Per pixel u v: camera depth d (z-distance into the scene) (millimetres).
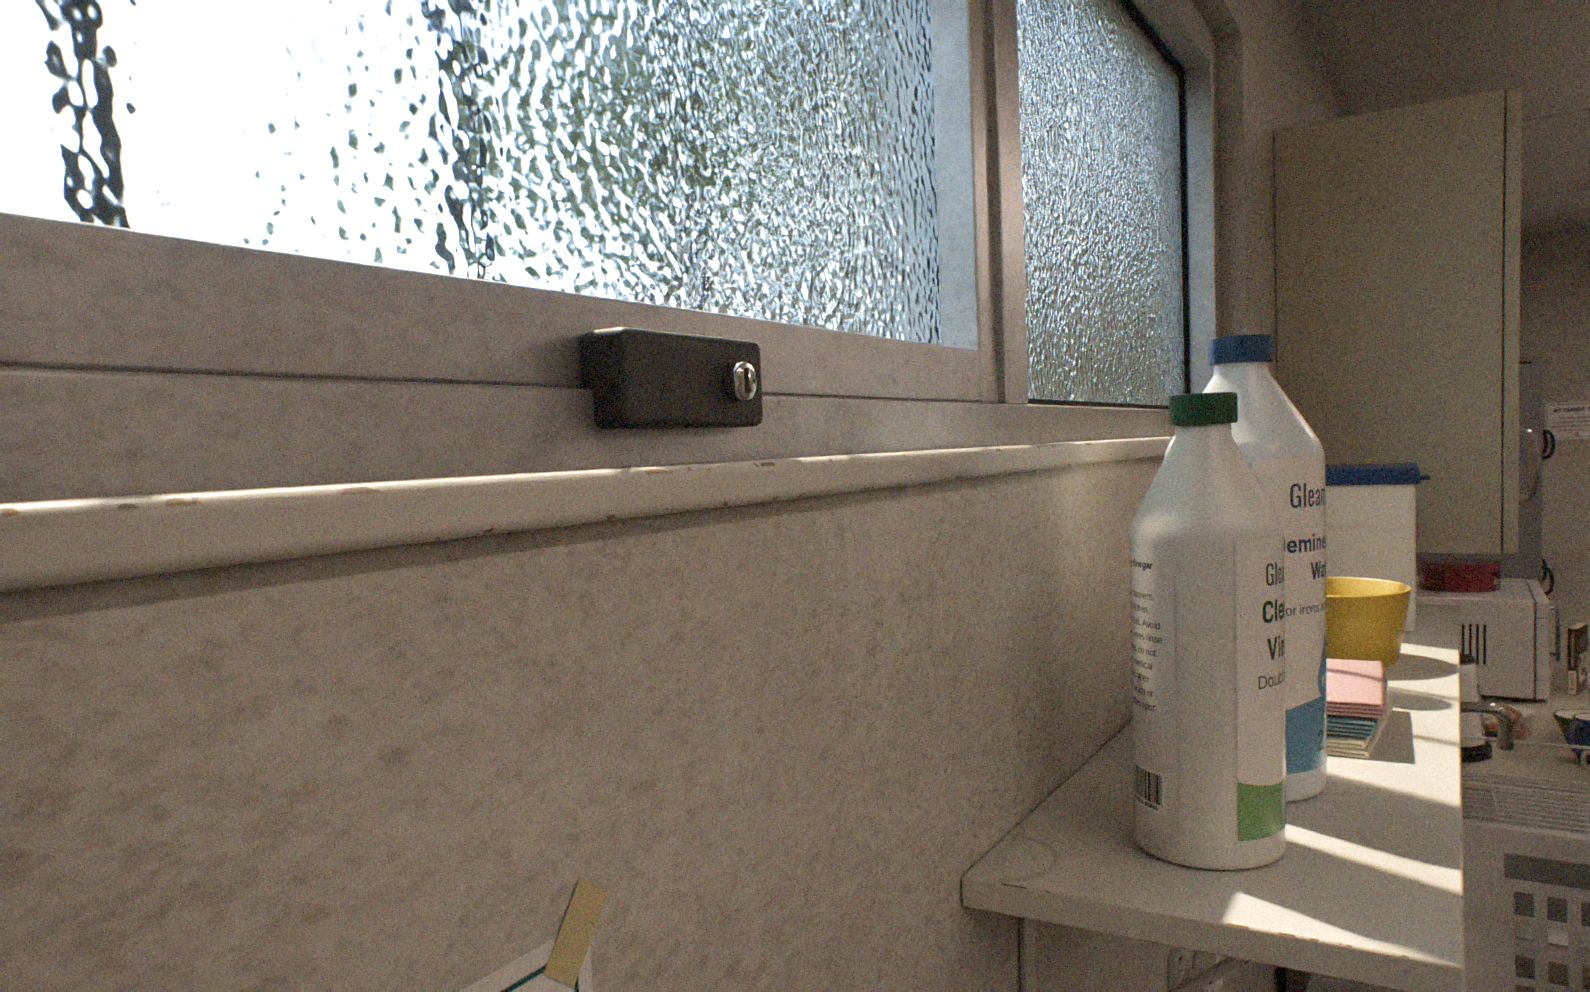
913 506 555
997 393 755
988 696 643
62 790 217
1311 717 695
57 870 217
